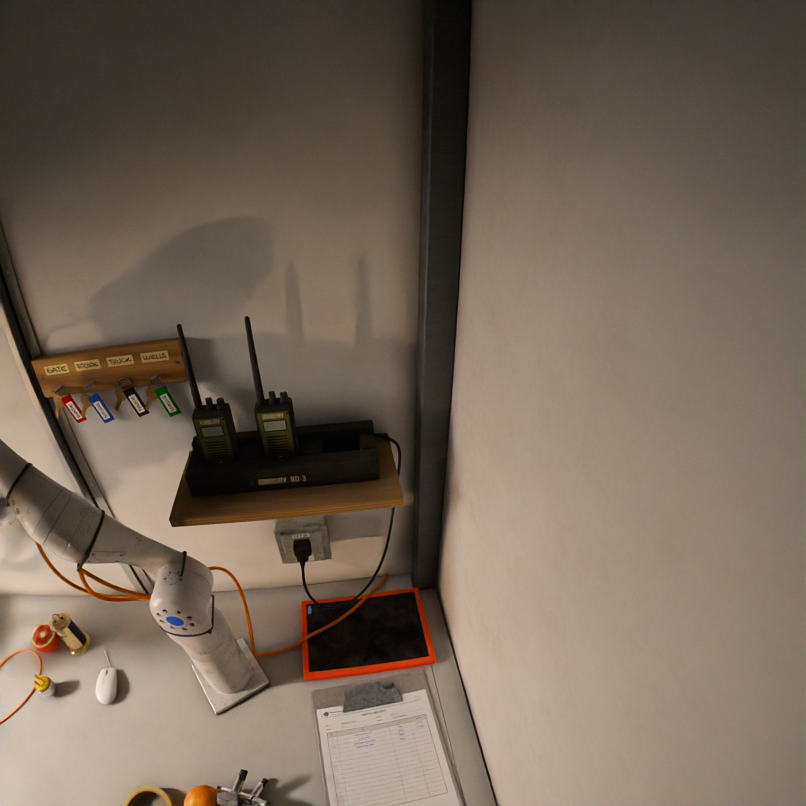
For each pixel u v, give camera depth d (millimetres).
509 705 548
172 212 539
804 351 147
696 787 198
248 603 956
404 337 715
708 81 163
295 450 677
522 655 496
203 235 567
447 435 777
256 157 526
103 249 541
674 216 212
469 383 632
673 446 237
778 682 155
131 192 510
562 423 374
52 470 699
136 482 768
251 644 831
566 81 284
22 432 645
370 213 598
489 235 492
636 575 277
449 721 748
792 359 153
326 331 685
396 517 937
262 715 741
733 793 169
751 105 144
